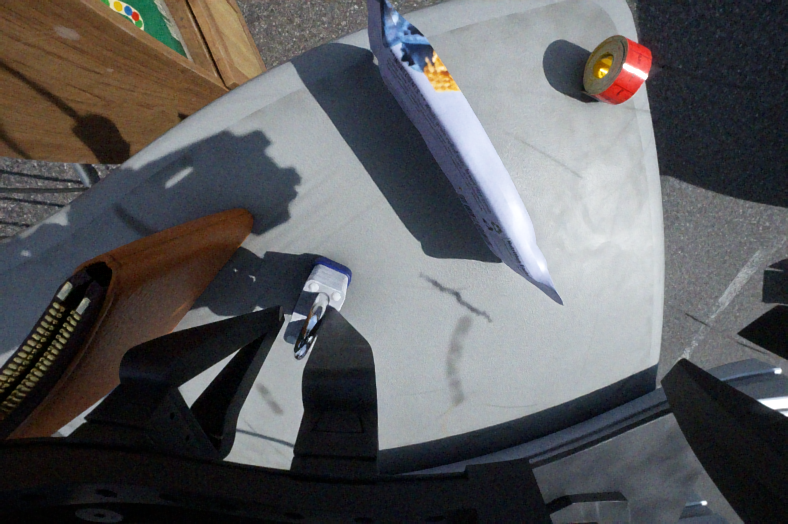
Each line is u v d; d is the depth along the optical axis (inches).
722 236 41.74
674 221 39.63
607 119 6.06
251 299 6.73
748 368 9.22
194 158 5.63
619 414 9.04
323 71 5.37
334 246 6.51
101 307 2.27
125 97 10.67
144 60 9.27
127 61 8.84
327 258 6.58
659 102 33.28
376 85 5.55
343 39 5.24
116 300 2.40
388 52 3.72
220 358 3.54
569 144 6.20
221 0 19.36
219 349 3.53
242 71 18.53
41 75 7.81
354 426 2.42
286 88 5.41
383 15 3.36
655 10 29.42
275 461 8.62
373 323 7.18
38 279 6.04
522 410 8.73
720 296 46.46
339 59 5.32
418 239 6.62
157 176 5.64
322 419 2.47
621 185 6.62
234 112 5.44
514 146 6.14
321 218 6.29
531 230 4.58
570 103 5.90
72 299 2.30
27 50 7.08
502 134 6.04
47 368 2.27
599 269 7.32
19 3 6.19
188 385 7.40
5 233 31.26
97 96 9.62
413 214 6.43
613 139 6.22
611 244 7.12
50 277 6.05
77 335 2.22
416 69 3.67
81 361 2.58
